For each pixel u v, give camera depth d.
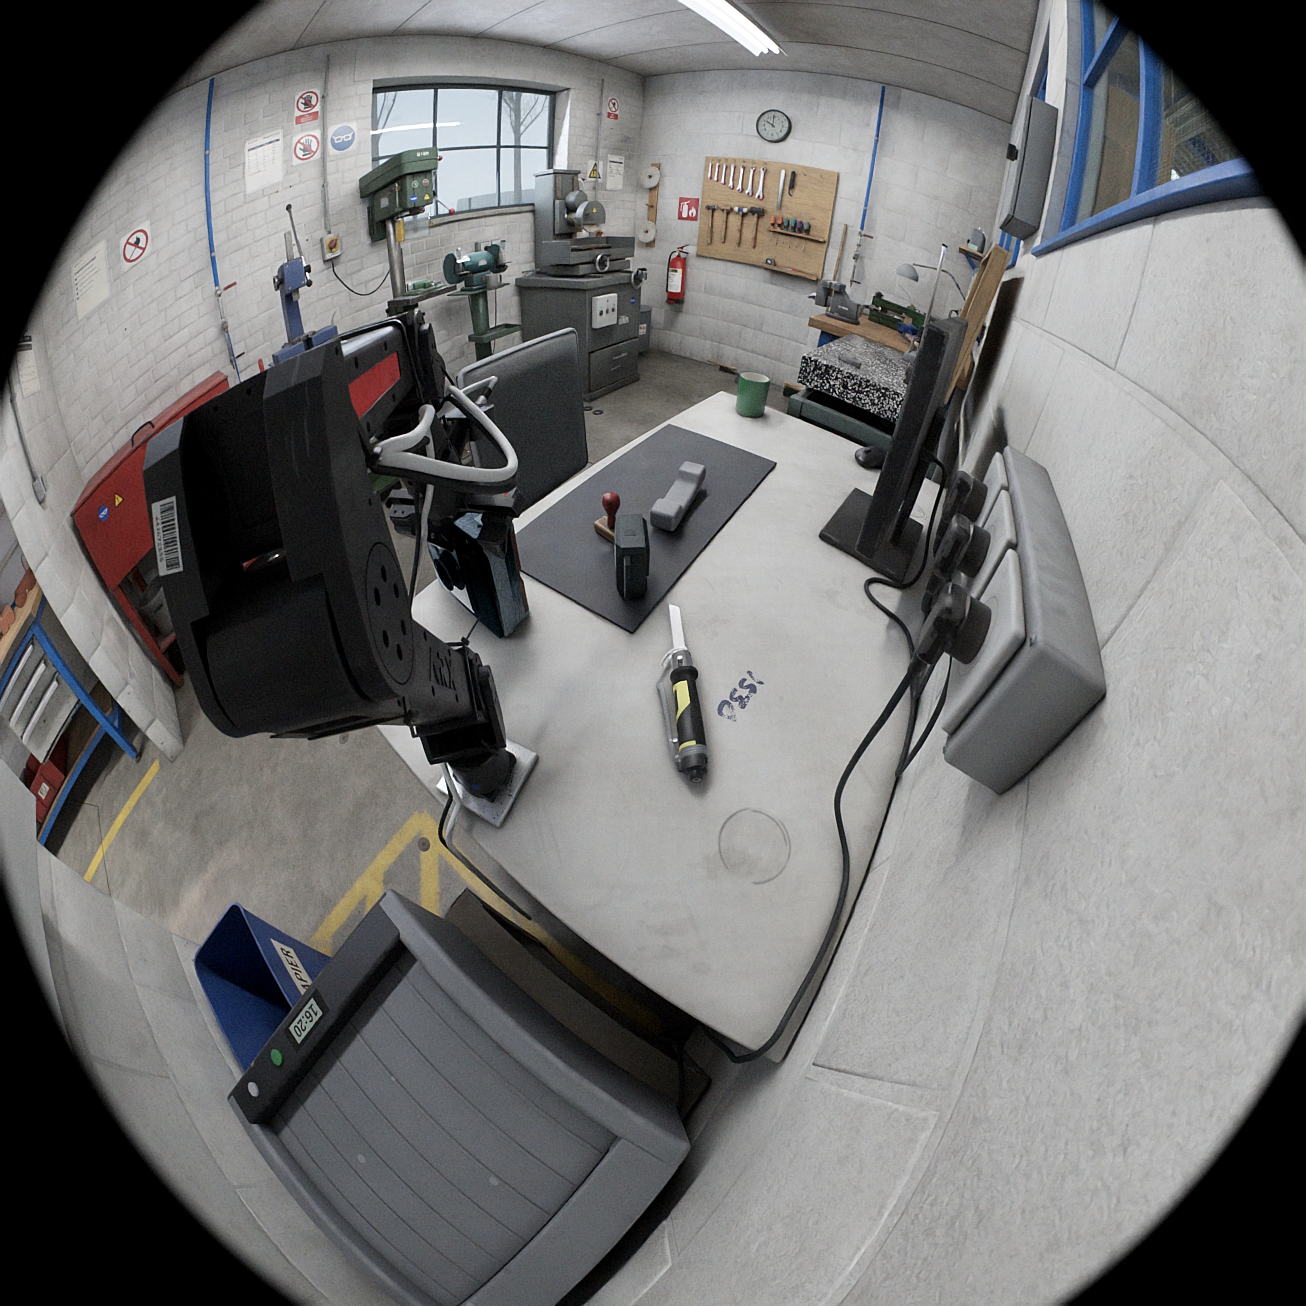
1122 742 0.127
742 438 0.995
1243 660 0.060
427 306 2.079
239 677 0.097
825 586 0.688
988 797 0.246
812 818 0.452
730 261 2.972
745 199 2.529
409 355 0.230
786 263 2.736
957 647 0.232
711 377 3.422
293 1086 0.198
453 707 0.278
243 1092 0.150
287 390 0.082
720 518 0.767
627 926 0.371
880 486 0.508
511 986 0.445
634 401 2.944
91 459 0.556
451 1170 0.206
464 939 0.476
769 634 0.614
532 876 0.390
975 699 0.216
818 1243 0.085
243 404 0.083
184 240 0.536
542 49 1.325
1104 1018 0.064
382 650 0.126
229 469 0.091
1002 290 0.922
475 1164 0.218
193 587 0.083
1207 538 0.089
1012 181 0.474
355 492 0.114
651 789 0.462
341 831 1.018
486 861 1.058
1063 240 0.306
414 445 0.184
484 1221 0.174
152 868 0.668
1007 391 0.608
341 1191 0.137
